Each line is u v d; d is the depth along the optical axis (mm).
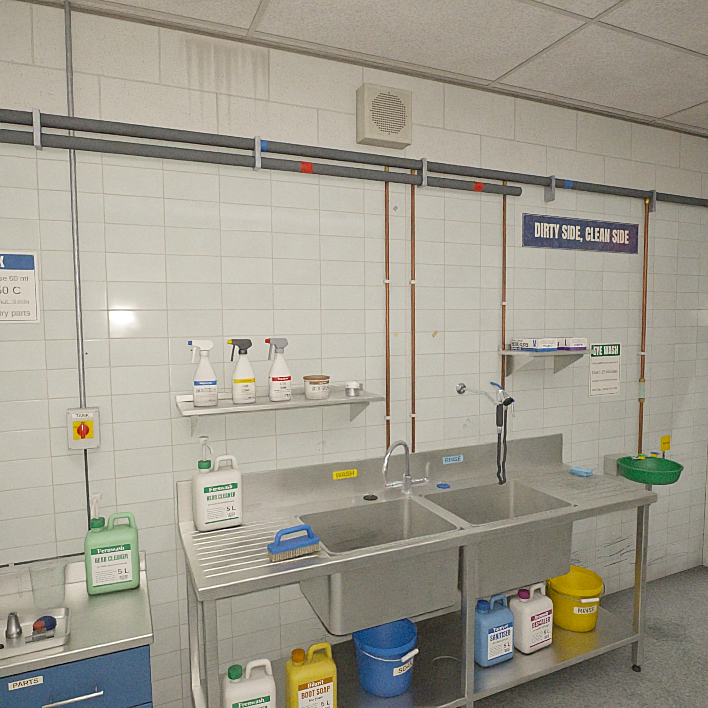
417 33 2176
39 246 1951
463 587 2130
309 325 2396
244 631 2362
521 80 2615
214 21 2069
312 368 2415
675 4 1965
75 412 1965
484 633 2305
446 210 2648
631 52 2332
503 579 2210
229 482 2125
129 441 2119
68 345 2010
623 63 2435
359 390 2485
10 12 1865
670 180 3297
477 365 2783
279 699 2138
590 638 2522
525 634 2402
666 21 2081
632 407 3282
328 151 2320
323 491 2450
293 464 2406
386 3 1963
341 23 2096
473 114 2679
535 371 2946
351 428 2513
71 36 1927
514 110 2782
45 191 1946
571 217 2983
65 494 2037
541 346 2644
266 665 1950
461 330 2730
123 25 2015
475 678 2252
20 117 1852
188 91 2126
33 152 1923
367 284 2499
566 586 2793
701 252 3459
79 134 1979
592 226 3048
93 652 1646
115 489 2110
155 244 2112
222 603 2313
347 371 2486
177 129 2074
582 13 2030
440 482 2706
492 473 2841
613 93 2767
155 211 2104
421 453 2652
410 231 2574
